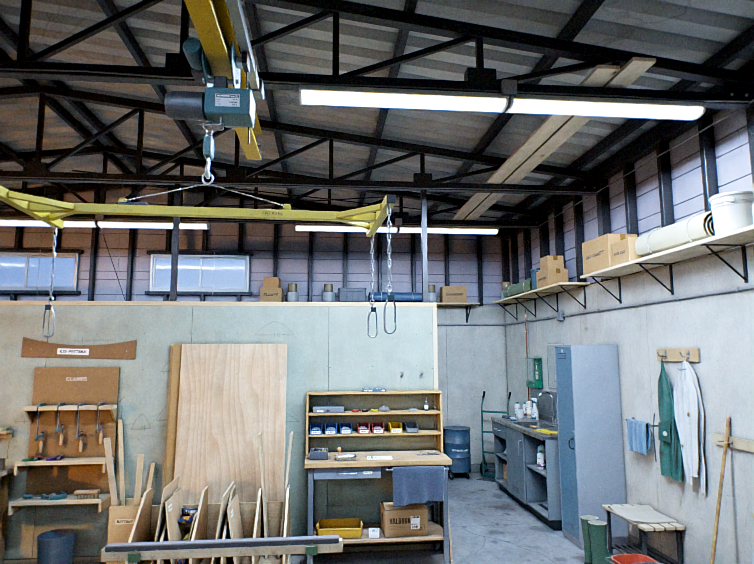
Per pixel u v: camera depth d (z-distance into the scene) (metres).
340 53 4.103
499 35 3.406
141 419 4.792
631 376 4.895
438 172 6.416
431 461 4.503
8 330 4.774
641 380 4.741
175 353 4.825
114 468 4.721
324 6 3.314
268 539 2.837
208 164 2.533
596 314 5.532
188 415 4.710
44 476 4.639
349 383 5.009
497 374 8.196
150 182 5.071
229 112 2.522
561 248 6.514
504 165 4.874
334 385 4.993
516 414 6.830
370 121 5.216
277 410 4.791
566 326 6.213
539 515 5.741
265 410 4.781
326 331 5.046
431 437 5.022
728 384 3.722
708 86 3.933
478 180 6.462
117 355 4.832
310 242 8.175
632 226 4.975
